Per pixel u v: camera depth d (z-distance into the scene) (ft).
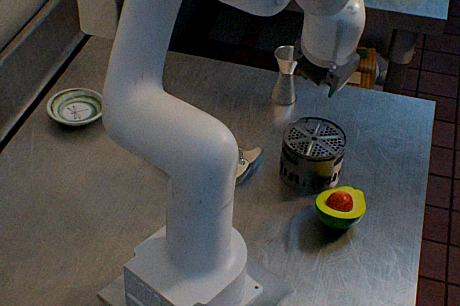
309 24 3.181
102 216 3.608
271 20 7.673
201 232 2.845
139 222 3.591
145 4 2.654
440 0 5.210
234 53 7.188
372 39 8.603
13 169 3.819
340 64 3.386
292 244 3.540
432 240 7.588
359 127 4.229
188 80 4.476
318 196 3.621
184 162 2.642
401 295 3.353
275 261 3.456
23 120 4.111
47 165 3.855
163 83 4.439
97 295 3.239
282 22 7.655
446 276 7.253
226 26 7.543
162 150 2.673
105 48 4.676
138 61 2.735
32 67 4.230
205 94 4.382
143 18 2.675
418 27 5.111
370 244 3.569
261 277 3.345
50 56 4.426
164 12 2.713
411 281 3.416
